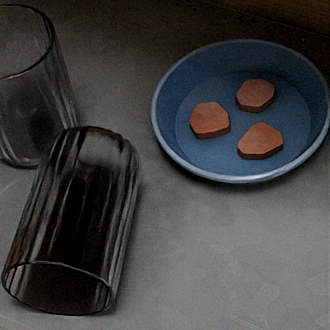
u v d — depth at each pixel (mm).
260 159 593
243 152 592
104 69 663
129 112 635
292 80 635
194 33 681
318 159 598
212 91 637
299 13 663
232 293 539
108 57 670
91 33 688
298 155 590
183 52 669
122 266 555
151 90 647
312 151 573
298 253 553
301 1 652
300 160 569
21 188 599
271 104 626
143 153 610
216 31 681
